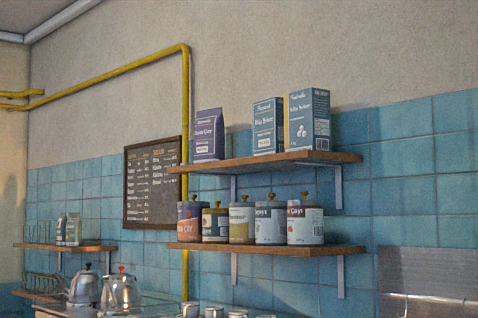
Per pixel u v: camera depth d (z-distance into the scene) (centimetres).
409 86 157.2
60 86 333.6
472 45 144.1
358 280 166.2
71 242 265.7
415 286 151.7
